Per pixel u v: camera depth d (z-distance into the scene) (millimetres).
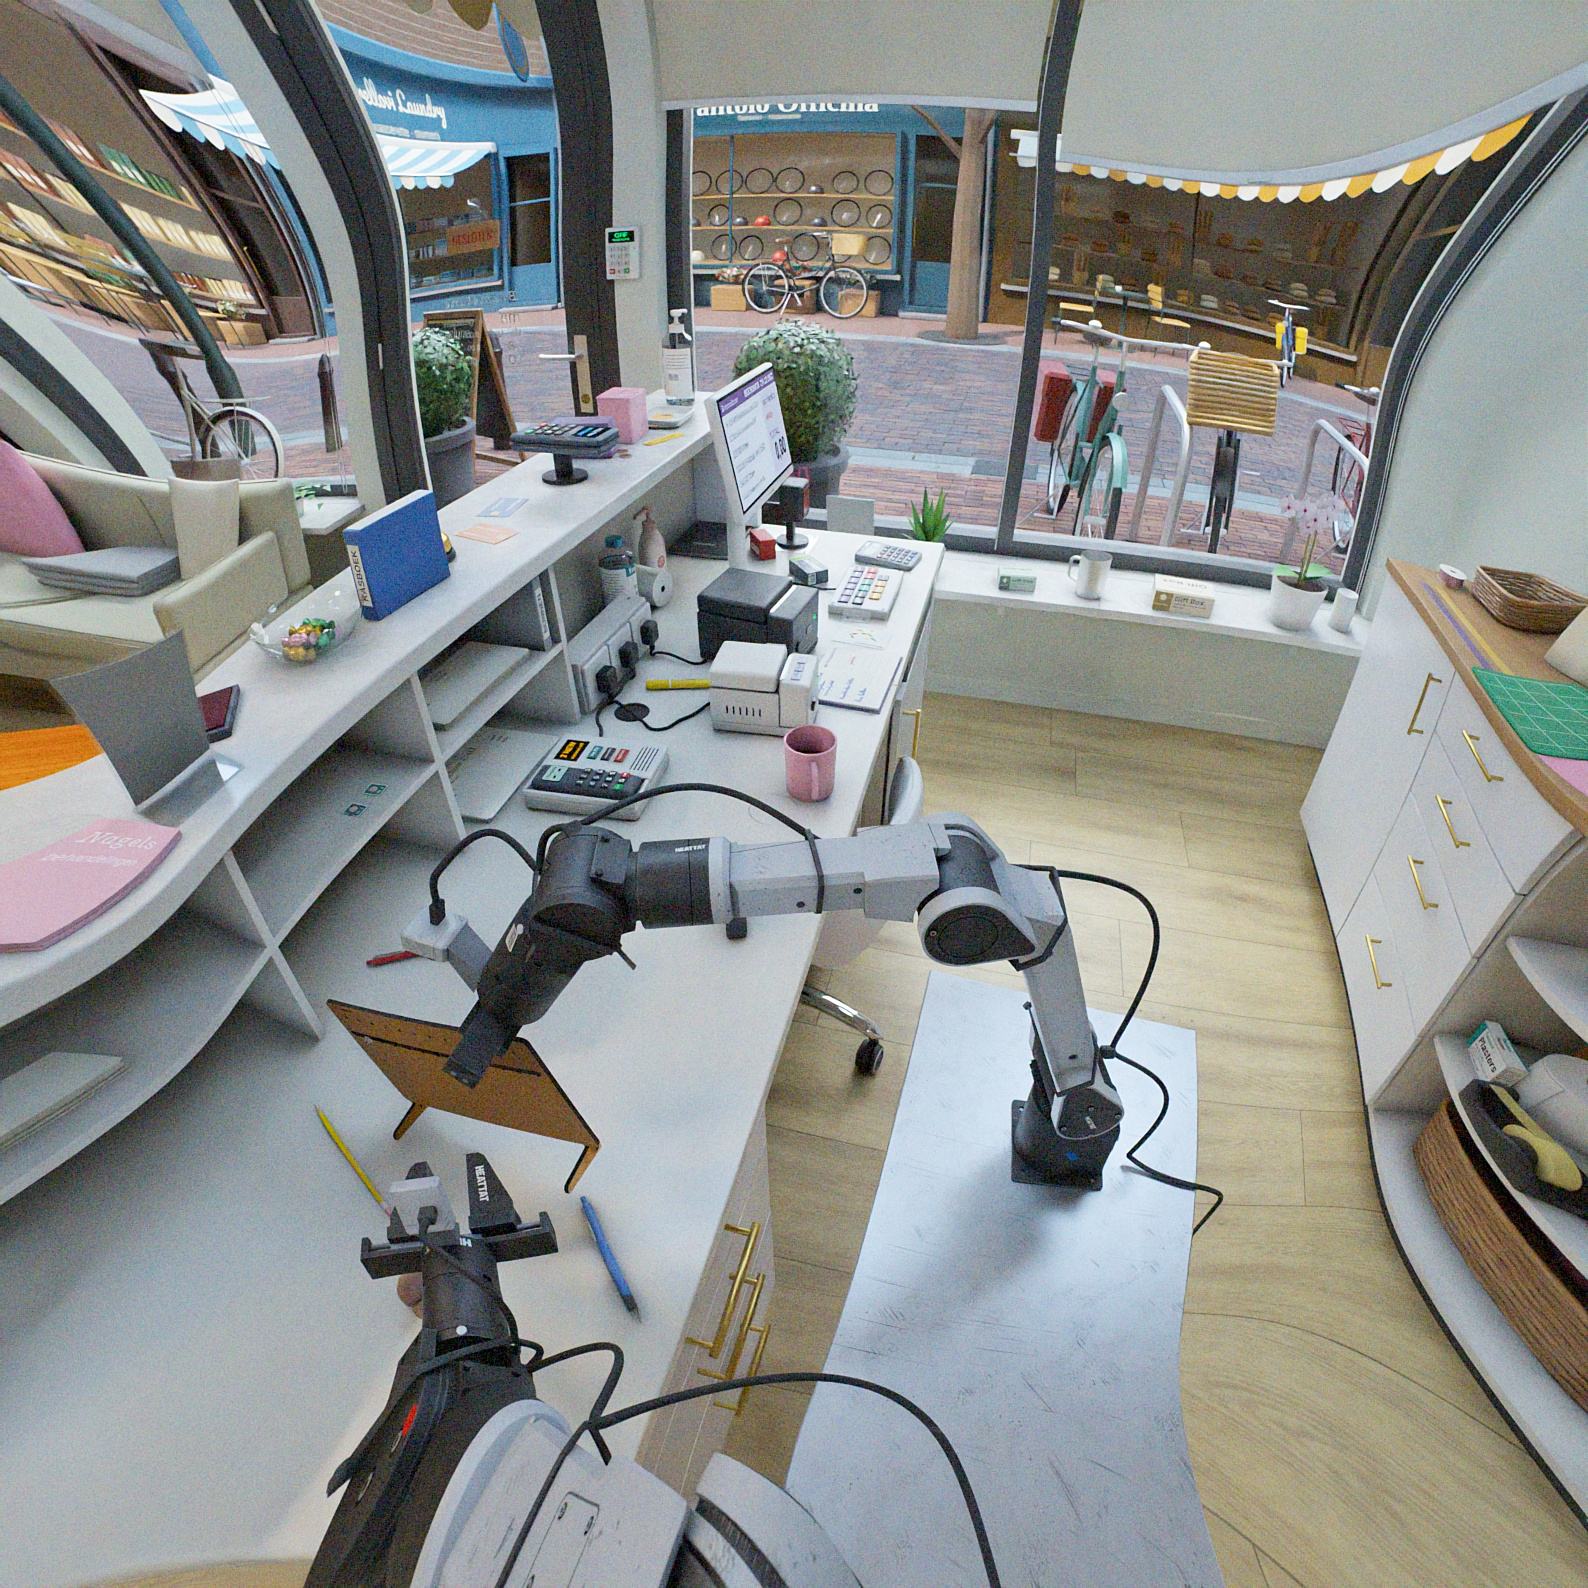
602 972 956
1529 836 1117
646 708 1412
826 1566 256
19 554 2868
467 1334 433
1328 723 2675
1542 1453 1135
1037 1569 518
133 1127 742
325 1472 553
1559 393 1829
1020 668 2830
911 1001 1854
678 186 2227
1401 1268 1317
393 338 2611
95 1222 684
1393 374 2054
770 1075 861
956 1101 839
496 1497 330
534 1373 588
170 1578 593
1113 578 2565
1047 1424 571
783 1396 1177
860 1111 1635
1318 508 2122
